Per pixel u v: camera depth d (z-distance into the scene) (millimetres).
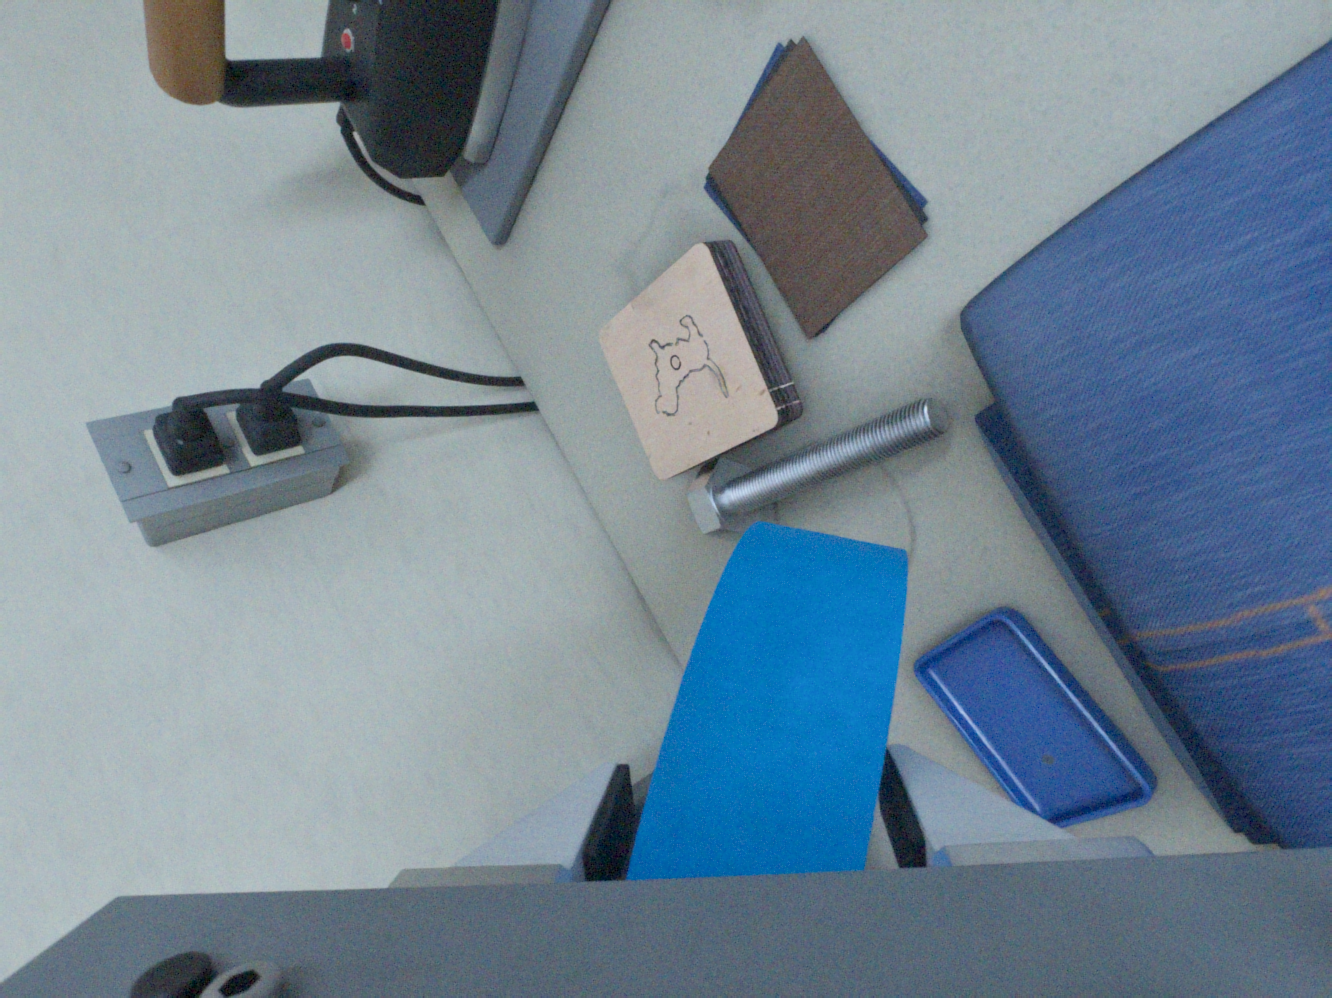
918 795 101
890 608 115
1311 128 165
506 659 461
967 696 325
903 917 61
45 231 428
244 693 384
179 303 450
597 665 490
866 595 118
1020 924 58
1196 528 194
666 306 354
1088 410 210
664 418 383
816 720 102
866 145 277
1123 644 255
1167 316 190
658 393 380
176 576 390
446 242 571
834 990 54
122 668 363
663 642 522
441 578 462
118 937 70
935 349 287
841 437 315
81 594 367
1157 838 284
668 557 465
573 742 461
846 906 63
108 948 69
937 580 322
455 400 518
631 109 363
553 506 523
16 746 332
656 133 356
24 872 317
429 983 59
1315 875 59
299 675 401
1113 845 80
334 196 537
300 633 409
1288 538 179
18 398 387
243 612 399
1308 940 52
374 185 559
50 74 467
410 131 408
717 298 328
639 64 350
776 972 56
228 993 57
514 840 101
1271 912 56
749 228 330
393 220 554
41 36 475
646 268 393
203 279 463
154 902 76
